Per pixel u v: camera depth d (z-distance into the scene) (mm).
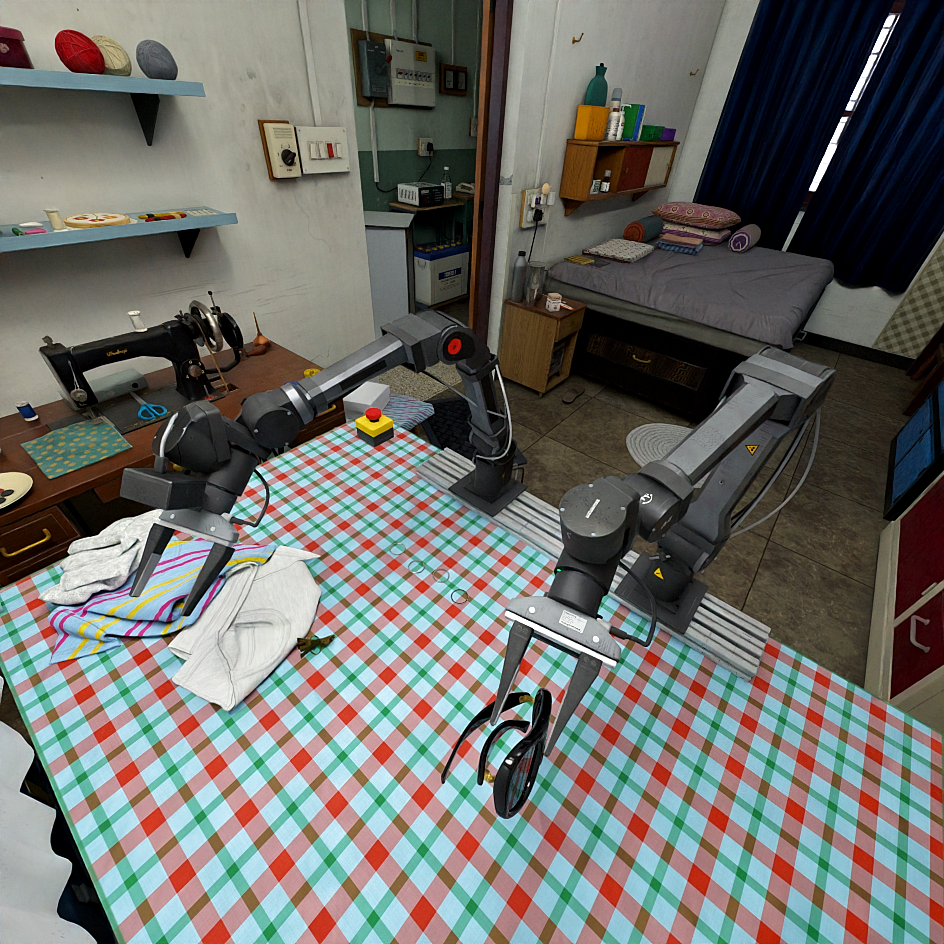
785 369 517
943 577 1419
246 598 754
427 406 1864
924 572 1544
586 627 400
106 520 1486
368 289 1902
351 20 2753
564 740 627
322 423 1431
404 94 3157
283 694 653
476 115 3824
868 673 1513
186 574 760
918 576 1567
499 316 2768
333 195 1601
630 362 2750
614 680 698
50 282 1128
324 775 578
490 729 632
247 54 1233
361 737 615
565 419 2720
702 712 668
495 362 733
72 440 1074
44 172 1038
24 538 933
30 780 771
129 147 1131
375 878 505
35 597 751
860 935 491
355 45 2817
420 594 799
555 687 684
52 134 1022
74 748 585
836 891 519
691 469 467
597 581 418
